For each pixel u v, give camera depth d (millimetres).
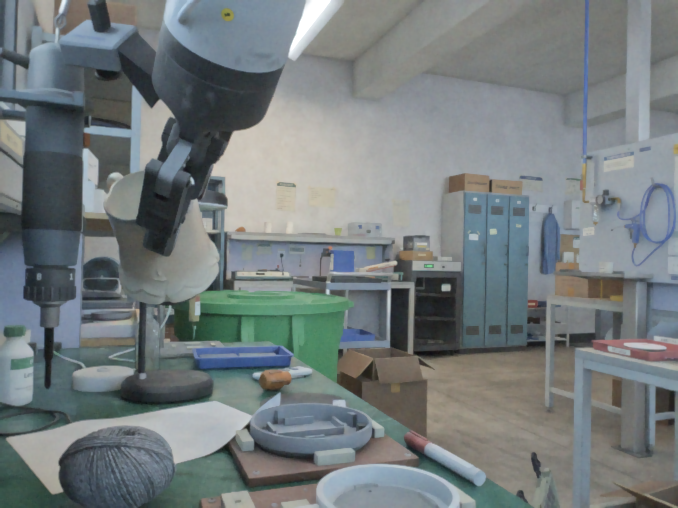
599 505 1925
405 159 6293
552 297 3738
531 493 2418
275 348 1295
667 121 7758
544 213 6988
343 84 6028
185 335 1937
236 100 323
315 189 5907
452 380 4683
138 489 469
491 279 6144
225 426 718
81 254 1351
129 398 871
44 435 699
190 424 752
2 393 817
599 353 1819
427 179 6393
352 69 6066
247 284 4906
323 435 669
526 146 6894
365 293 6110
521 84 6715
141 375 918
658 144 2828
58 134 374
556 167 7059
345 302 2070
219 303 1837
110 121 2340
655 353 1681
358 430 694
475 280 6069
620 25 5002
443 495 498
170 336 5008
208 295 2197
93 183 1462
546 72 6275
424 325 6315
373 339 3415
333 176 5982
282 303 1879
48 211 371
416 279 6228
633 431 2947
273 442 618
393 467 535
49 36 2168
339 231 5829
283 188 5782
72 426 728
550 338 3750
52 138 373
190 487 553
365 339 3399
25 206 373
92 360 1199
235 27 288
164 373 963
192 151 341
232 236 5310
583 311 7206
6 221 1277
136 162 2276
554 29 5119
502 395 4193
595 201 3118
